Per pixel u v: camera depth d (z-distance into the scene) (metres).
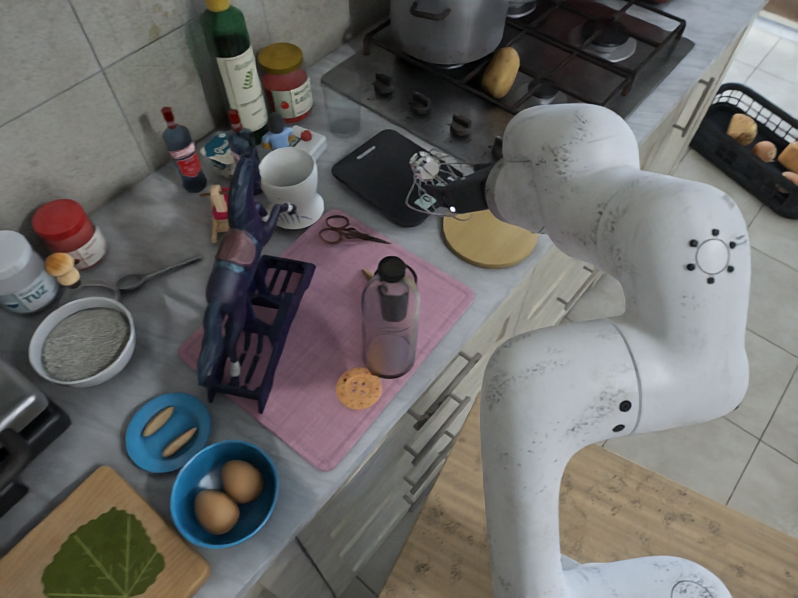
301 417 0.758
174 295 0.868
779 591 0.680
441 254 0.909
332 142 1.048
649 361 0.364
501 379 0.374
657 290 0.358
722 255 0.346
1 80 0.745
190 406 0.758
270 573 0.803
